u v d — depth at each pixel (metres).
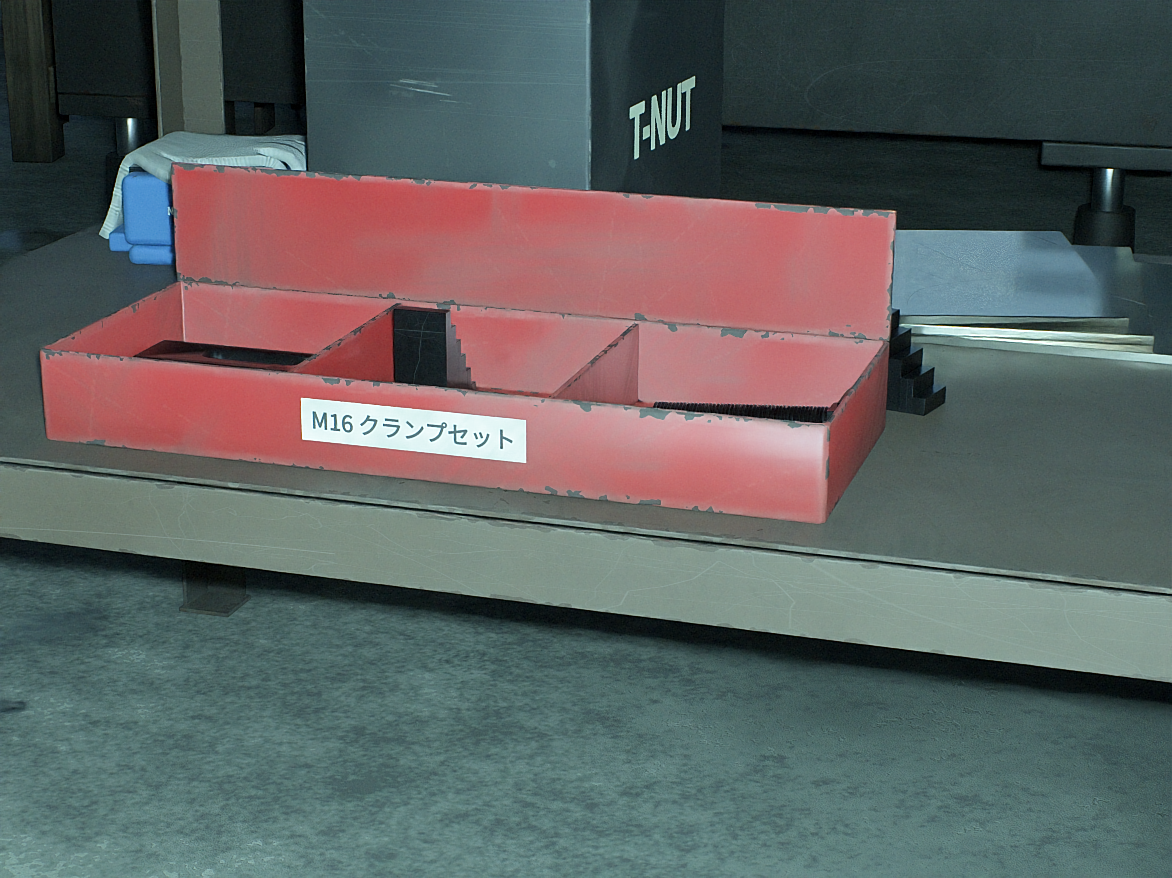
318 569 1.170
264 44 3.093
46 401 1.235
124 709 1.798
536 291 1.304
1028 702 1.817
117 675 1.861
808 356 1.266
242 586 2.013
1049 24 2.820
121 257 1.657
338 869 1.552
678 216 1.265
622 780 1.682
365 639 1.935
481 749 1.732
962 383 1.355
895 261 1.574
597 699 1.820
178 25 1.871
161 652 1.907
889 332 1.247
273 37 3.087
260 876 1.542
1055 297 1.479
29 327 1.469
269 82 3.108
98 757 1.716
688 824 1.616
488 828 1.609
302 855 1.571
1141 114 2.824
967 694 1.832
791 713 1.796
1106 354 1.405
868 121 2.914
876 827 1.613
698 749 1.733
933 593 1.070
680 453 1.130
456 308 1.323
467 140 1.474
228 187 1.345
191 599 1.999
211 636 1.940
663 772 1.695
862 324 1.250
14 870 1.549
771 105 2.940
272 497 1.166
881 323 1.247
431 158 1.486
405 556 1.152
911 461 1.214
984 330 1.430
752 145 4.135
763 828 1.611
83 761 1.709
